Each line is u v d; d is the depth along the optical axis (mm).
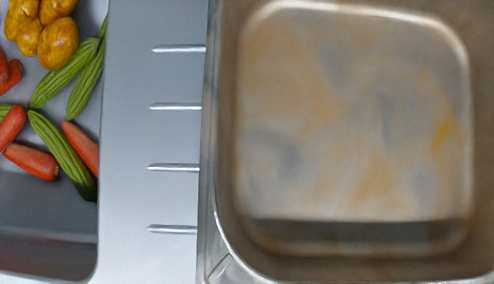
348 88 450
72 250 673
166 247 435
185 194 441
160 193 440
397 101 450
